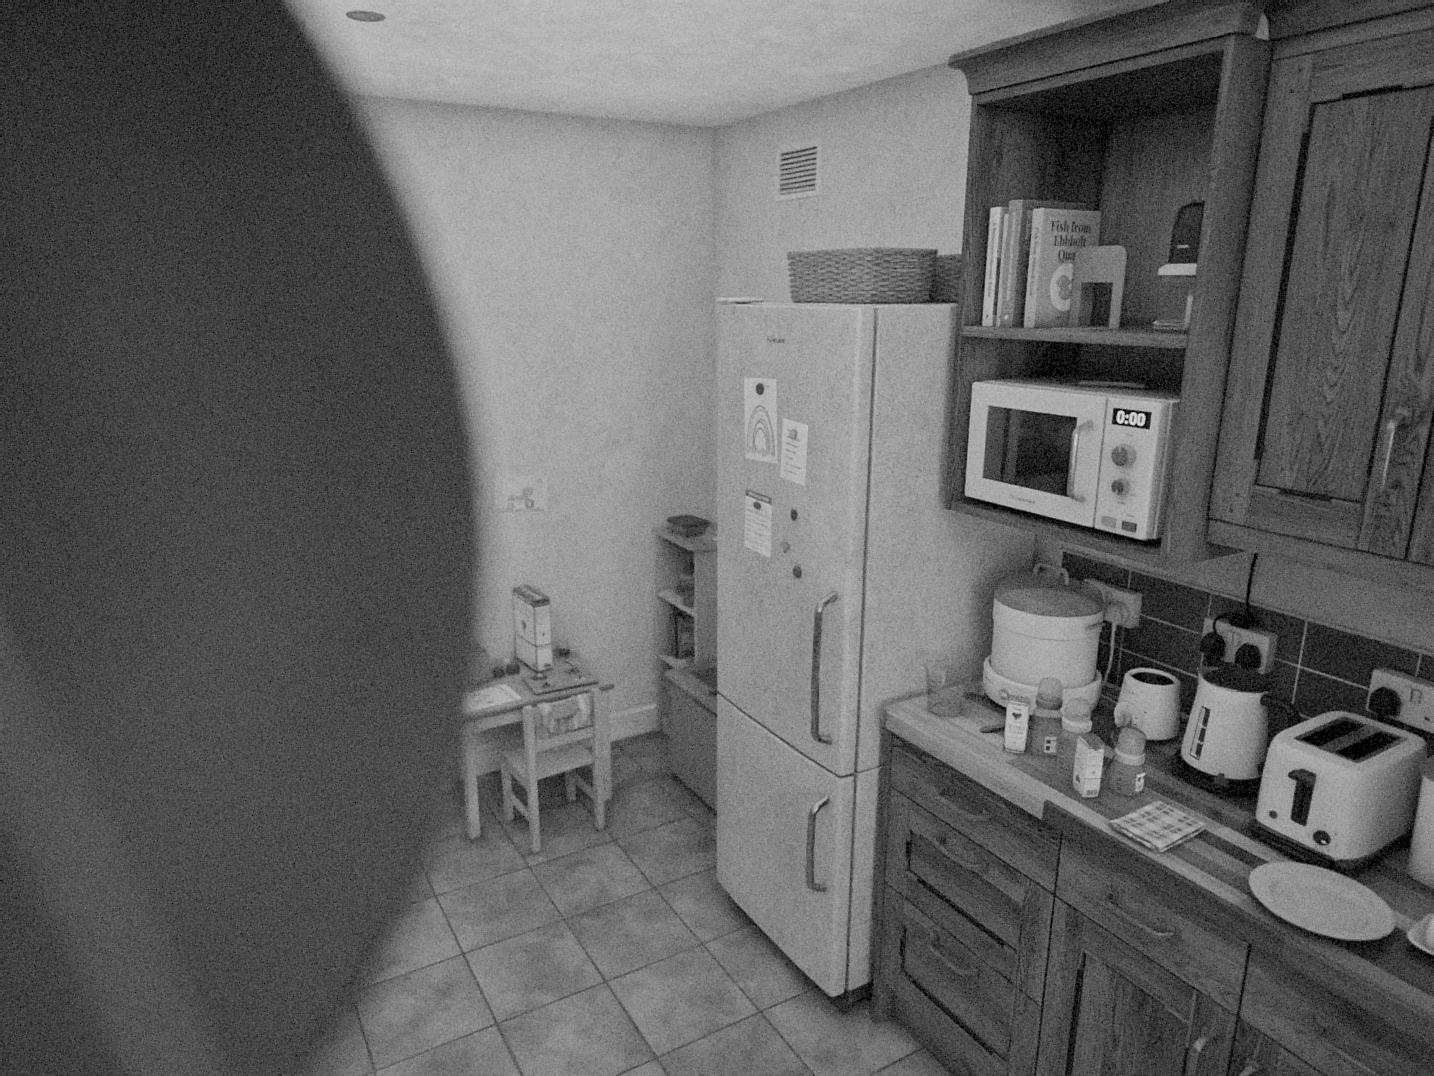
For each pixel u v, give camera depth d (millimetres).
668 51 2489
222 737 248
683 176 3656
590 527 3790
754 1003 2568
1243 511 1702
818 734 2286
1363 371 1512
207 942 217
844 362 2083
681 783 3706
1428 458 1441
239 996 208
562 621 3821
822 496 2212
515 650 3745
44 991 115
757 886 2724
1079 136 2152
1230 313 1665
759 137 3409
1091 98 1920
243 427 272
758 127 3406
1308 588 1943
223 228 265
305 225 268
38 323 249
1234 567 2074
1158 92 1862
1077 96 1900
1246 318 1653
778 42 2398
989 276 2065
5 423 245
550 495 3673
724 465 2590
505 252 3378
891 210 2865
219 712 251
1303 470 1611
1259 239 1616
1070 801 1847
